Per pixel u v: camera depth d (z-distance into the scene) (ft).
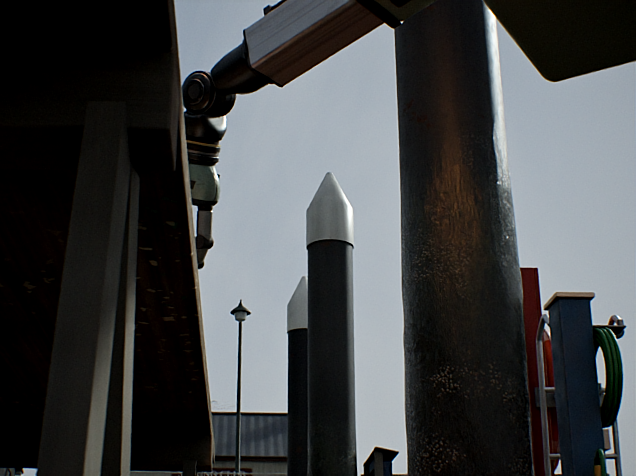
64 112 2.288
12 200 3.143
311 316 29.664
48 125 2.275
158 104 2.312
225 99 4.841
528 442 11.187
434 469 10.947
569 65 4.015
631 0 3.606
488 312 11.456
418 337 11.627
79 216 2.036
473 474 10.778
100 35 2.307
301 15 4.486
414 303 11.797
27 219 3.282
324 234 30.275
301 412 40.524
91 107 2.204
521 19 3.721
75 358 1.853
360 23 4.451
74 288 1.939
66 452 1.747
